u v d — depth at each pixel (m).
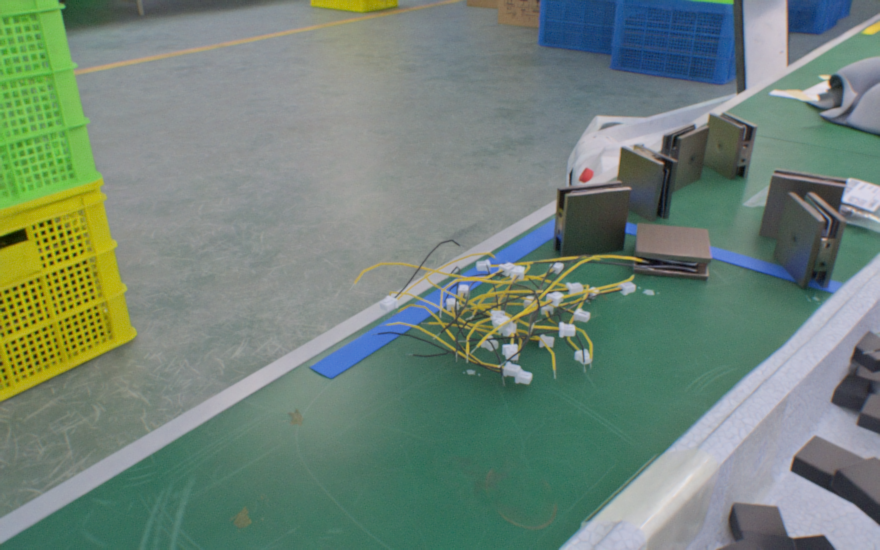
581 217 0.550
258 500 0.345
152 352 1.813
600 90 4.036
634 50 4.339
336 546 0.320
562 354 0.449
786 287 0.520
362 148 3.197
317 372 0.435
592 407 0.404
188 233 2.433
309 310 1.985
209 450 0.376
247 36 5.588
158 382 1.703
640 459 0.367
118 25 6.088
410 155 3.108
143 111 3.757
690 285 0.524
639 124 2.046
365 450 0.375
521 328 0.476
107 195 2.739
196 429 0.390
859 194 0.622
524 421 0.394
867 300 0.364
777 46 1.795
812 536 0.272
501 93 4.003
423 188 2.770
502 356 0.448
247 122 3.564
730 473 0.279
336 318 1.947
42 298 1.647
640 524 0.238
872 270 0.412
